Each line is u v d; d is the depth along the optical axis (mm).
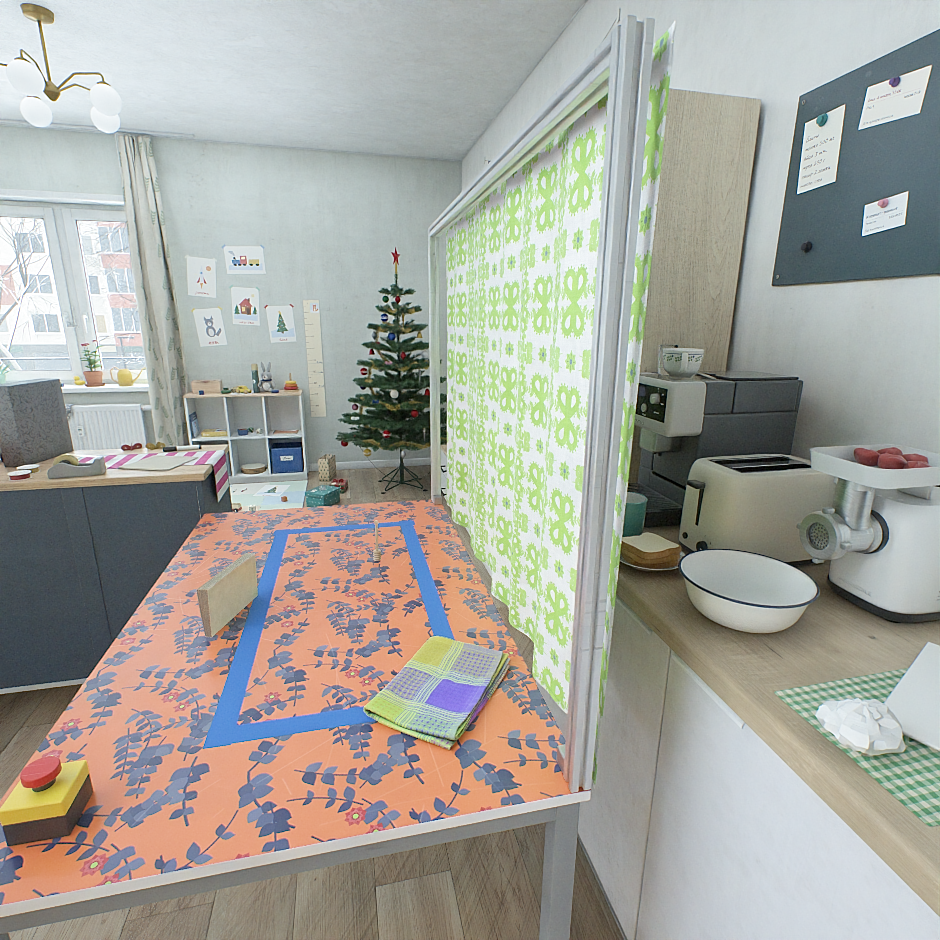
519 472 1046
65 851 654
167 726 855
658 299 1439
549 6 2321
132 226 4019
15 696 2009
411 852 1439
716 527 1028
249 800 726
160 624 1136
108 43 2677
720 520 1020
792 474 1009
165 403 4428
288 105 3439
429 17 2416
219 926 1259
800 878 653
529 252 931
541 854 1436
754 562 938
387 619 1164
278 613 1183
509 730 854
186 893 656
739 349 1515
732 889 777
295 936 1240
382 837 688
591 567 651
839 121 1168
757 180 1418
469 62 2836
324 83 3110
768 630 801
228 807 715
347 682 962
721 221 1422
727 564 953
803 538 890
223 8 2362
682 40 1684
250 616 1170
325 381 4817
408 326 4113
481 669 978
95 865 638
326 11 2377
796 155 1281
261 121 3726
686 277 1441
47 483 1734
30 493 1733
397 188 4544
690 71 1655
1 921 610
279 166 4304
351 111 3528
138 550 1857
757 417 1230
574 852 786
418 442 4215
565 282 772
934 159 989
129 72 2995
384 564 1424
